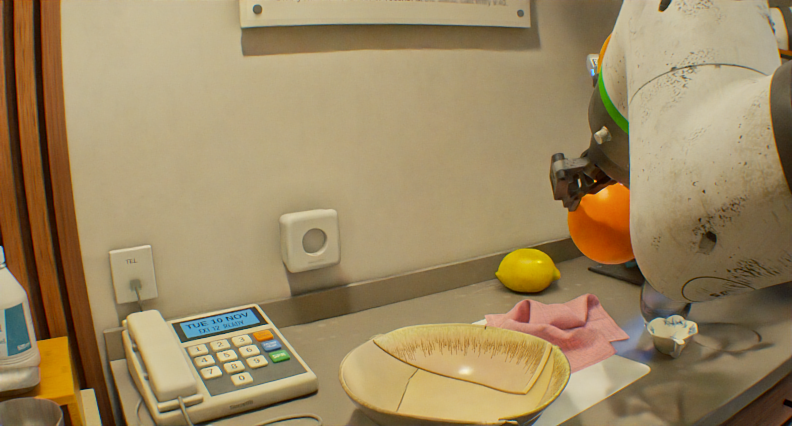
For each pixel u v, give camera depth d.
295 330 0.935
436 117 1.038
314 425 0.658
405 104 1.007
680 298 0.329
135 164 0.819
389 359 0.721
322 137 0.948
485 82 1.076
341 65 0.945
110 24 0.772
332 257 0.939
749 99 0.267
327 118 0.947
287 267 0.918
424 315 0.974
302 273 0.964
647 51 0.341
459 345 0.741
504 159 1.119
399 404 0.699
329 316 0.981
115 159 0.805
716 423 0.615
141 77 0.805
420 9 0.976
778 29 0.710
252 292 0.929
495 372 0.707
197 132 0.856
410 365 0.728
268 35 0.883
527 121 1.133
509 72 1.098
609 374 0.723
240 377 0.703
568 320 0.849
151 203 0.838
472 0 1.020
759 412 0.695
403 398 0.687
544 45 1.129
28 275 0.778
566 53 1.158
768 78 0.267
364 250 1.010
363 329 0.930
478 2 1.027
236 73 0.869
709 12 0.317
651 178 0.316
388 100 0.992
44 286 0.777
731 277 0.289
